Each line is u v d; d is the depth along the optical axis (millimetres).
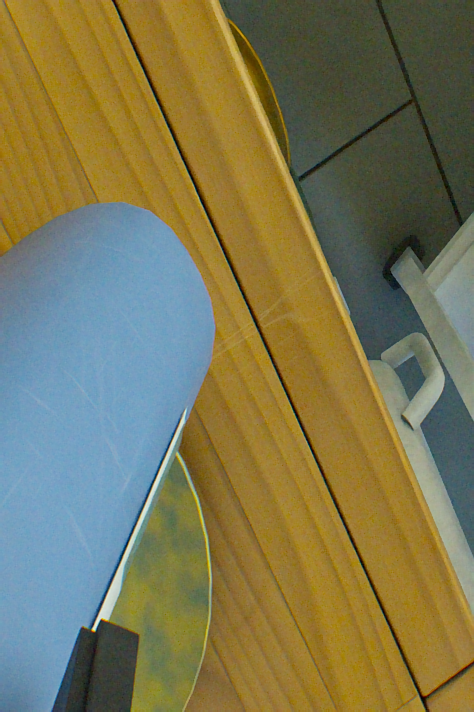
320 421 459
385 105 1353
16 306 161
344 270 1386
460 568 798
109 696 100
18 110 409
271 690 480
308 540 469
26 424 136
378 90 1348
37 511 129
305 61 1322
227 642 471
